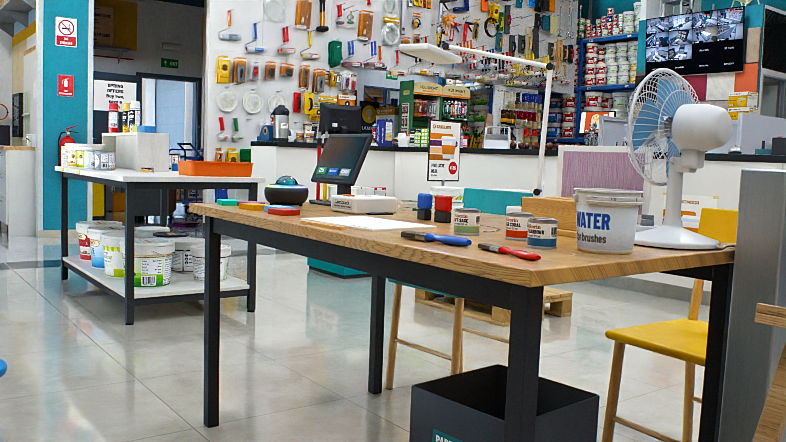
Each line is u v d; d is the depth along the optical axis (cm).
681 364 336.1
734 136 787.7
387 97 1720.6
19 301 417.6
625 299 495.8
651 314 448.3
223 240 741.9
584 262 128.2
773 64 921.2
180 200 1065.5
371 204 216.9
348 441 232.5
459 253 134.4
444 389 166.8
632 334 199.7
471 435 146.2
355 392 281.4
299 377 297.6
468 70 1028.7
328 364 317.7
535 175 603.3
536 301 124.6
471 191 302.6
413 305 451.5
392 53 945.7
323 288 497.5
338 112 750.3
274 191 231.8
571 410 150.1
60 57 702.9
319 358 326.6
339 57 882.8
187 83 1394.0
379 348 279.4
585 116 996.6
